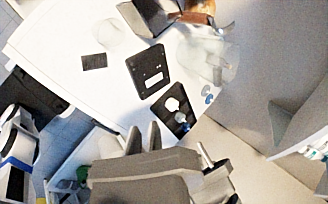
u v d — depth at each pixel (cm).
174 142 63.8
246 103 62.9
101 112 30.2
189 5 27.8
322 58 18.8
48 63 18.0
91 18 19.3
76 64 21.6
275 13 22.5
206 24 22.7
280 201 64.0
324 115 14.4
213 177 20.8
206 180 20.8
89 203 8.1
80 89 24.3
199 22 22.8
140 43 28.2
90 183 10.2
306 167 49.1
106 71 26.4
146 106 39.2
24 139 37.2
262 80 43.0
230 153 104.2
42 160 101.1
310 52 21.0
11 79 51.5
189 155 10.5
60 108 76.3
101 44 23.0
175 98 46.0
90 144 116.6
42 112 74.2
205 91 55.3
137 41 27.5
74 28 18.3
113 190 8.9
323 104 16.5
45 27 15.0
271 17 24.1
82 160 118.1
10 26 46.6
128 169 10.1
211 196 19.8
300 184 62.5
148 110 40.6
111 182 9.6
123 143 93.7
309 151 27.0
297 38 22.0
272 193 70.7
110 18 21.5
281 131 39.7
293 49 24.9
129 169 10.0
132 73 28.8
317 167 40.1
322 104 17.0
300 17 17.9
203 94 55.8
